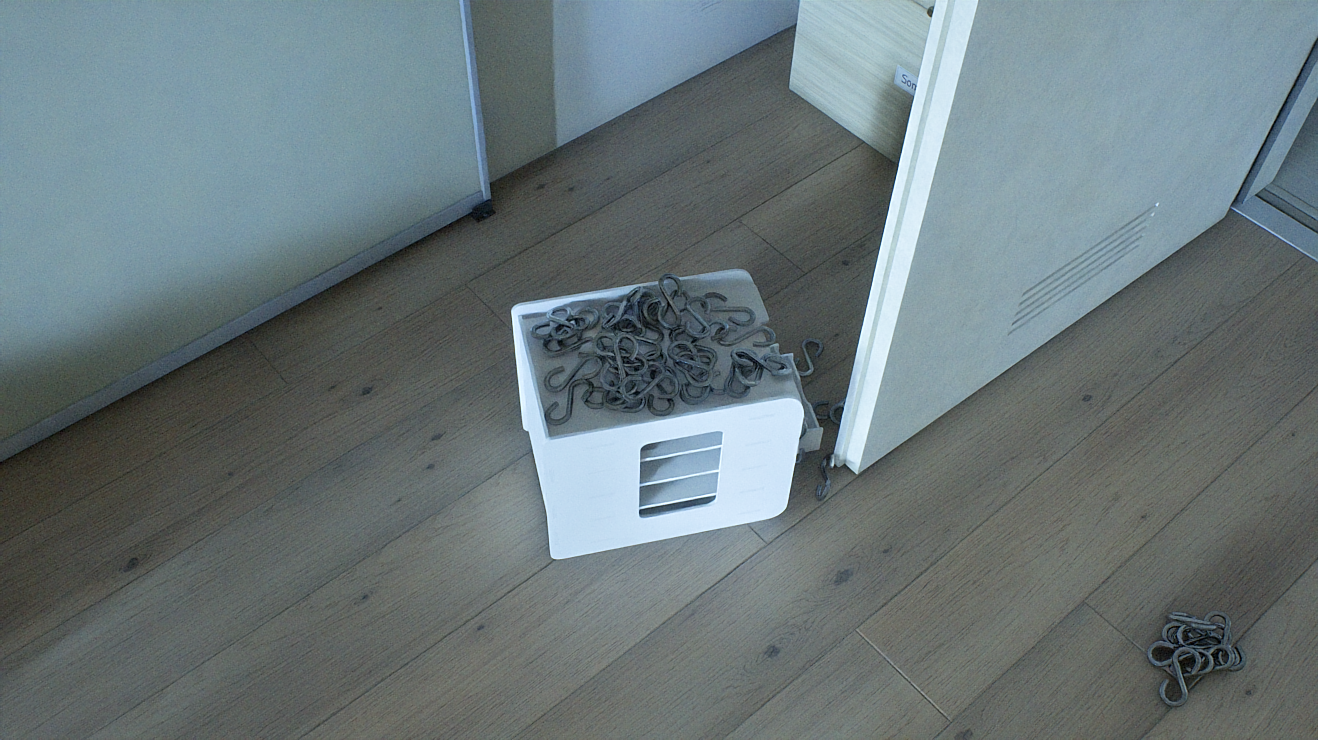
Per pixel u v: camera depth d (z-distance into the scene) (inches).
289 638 66.69
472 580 69.11
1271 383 79.14
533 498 72.60
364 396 77.10
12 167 62.30
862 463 73.13
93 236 67.94
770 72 98.22
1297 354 80.72
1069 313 79.90
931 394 73.18
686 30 93.67
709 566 69.97
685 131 93.53
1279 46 73.47
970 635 67.56
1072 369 79.56
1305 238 87.29
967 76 51.97
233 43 66.34
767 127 94.00
